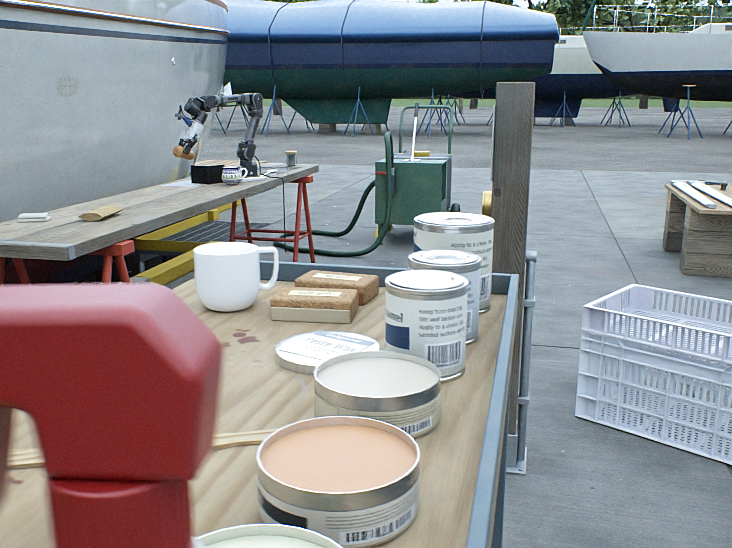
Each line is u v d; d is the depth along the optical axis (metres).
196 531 0.504
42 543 0.491
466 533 0.501
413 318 0.744
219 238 5.675
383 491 0.478
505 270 2.055
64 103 3.272
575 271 4.602
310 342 0.847
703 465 2.208
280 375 0.782
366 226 6.158
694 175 9.899
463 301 0.757
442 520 0.517
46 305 0.163
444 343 0.750
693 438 2.284
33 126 3.072
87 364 0.162
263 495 0.502
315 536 0.427
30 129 3.055
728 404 2.190
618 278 4.428
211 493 0.552
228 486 0.562
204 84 5.384
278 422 0.670
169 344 0.162
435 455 0.609
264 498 0.501
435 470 0.585
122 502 0.167
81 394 0.164
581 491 2.065
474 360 0.825
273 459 0.529
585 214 6.749
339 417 0.580
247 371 0.793
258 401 0.716
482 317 0.983
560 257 4.993
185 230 5.992
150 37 4.092
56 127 3.240
